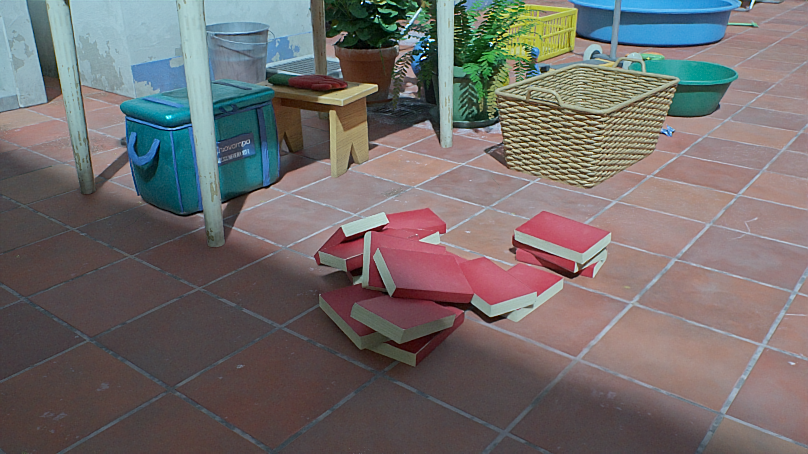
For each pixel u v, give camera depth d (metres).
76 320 1.430
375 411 1.172
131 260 1.667
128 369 1.280
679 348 1.332
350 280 1.518
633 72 2.349
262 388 1.229
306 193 2.040
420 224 1.778
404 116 2.760
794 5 5.511
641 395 1.207
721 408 1.176
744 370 1.270
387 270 1.351
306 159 2.306
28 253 1.701
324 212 1.916
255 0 3.357
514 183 2.105
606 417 1.156
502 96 2.100
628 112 2.040
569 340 1.358
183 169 1.823
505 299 1.393
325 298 1.400
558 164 2.083
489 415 1.162
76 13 3.066
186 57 1.550
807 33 4.384
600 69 2.423
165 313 1.453
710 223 1.844
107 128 2.627
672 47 3.991
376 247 1.414
